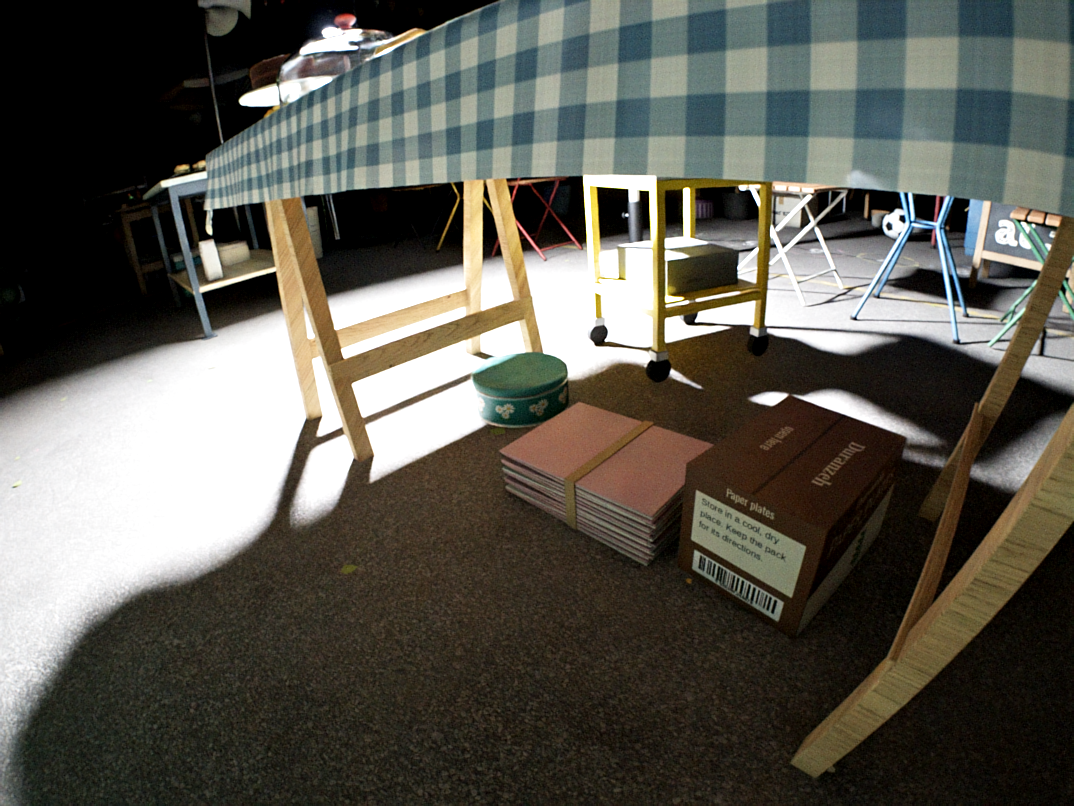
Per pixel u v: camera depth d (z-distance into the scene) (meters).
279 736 0.577
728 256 1.421
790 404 0.844
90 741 0.536
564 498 0.913
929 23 0.156
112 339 2.592
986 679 0.515
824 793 0.451
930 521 0.805
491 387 1.253
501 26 0.331
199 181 2.077
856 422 0.769
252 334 2.262
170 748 0.546
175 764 0.525
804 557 0.600
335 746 0.567
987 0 0.135
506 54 0.334
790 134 0.222
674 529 0.855
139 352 2.255
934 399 1.189
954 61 0.154
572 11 0.285
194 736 0.566
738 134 0.240
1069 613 0.556
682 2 0.235
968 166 0.161
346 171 0.532
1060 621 0.551
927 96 0.167
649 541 0.809
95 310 3.607
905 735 0.485
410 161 0.455
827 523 0.575
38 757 0.496
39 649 0.674
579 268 2.756
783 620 0.656
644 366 1.535
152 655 0.688
